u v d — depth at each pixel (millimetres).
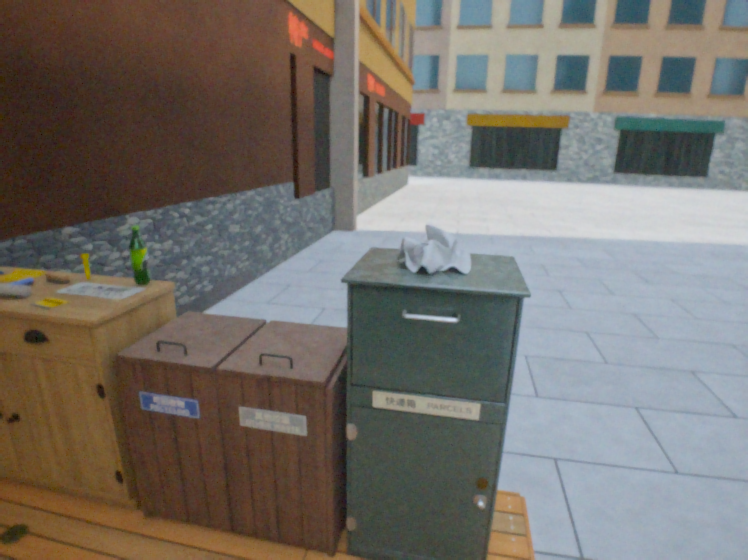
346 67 7279
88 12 2521
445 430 1238
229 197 4350
